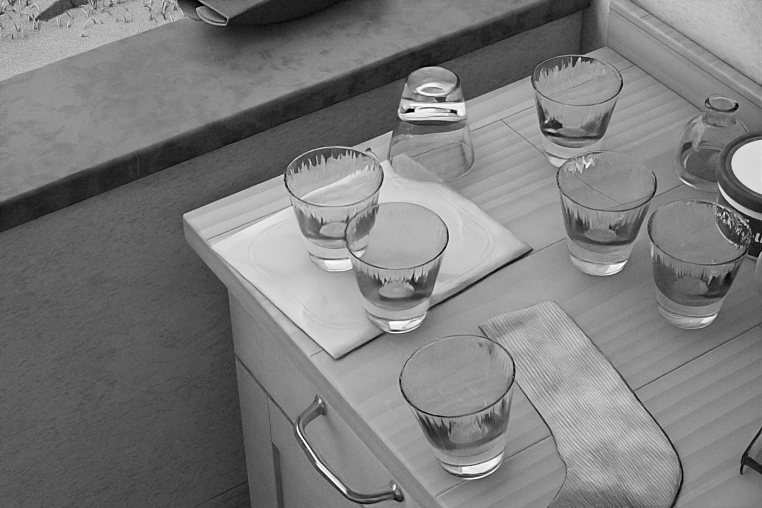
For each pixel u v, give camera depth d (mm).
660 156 1497
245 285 1357
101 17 3435
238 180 1542
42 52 3324
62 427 1595
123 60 1554
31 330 1494
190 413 1699
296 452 1519
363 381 1259
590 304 1329
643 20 1584
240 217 1430
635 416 1218
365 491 1389
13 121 1472
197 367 1663
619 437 1199
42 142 1444
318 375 1279
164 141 1445
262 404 1555
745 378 1255
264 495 1672
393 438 1209
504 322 1302
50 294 1482
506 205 1439
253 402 1578
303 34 1588
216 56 1558
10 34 3384
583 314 1319
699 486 1165
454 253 1381
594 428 1207
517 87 1594
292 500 1617
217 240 1404
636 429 1205
